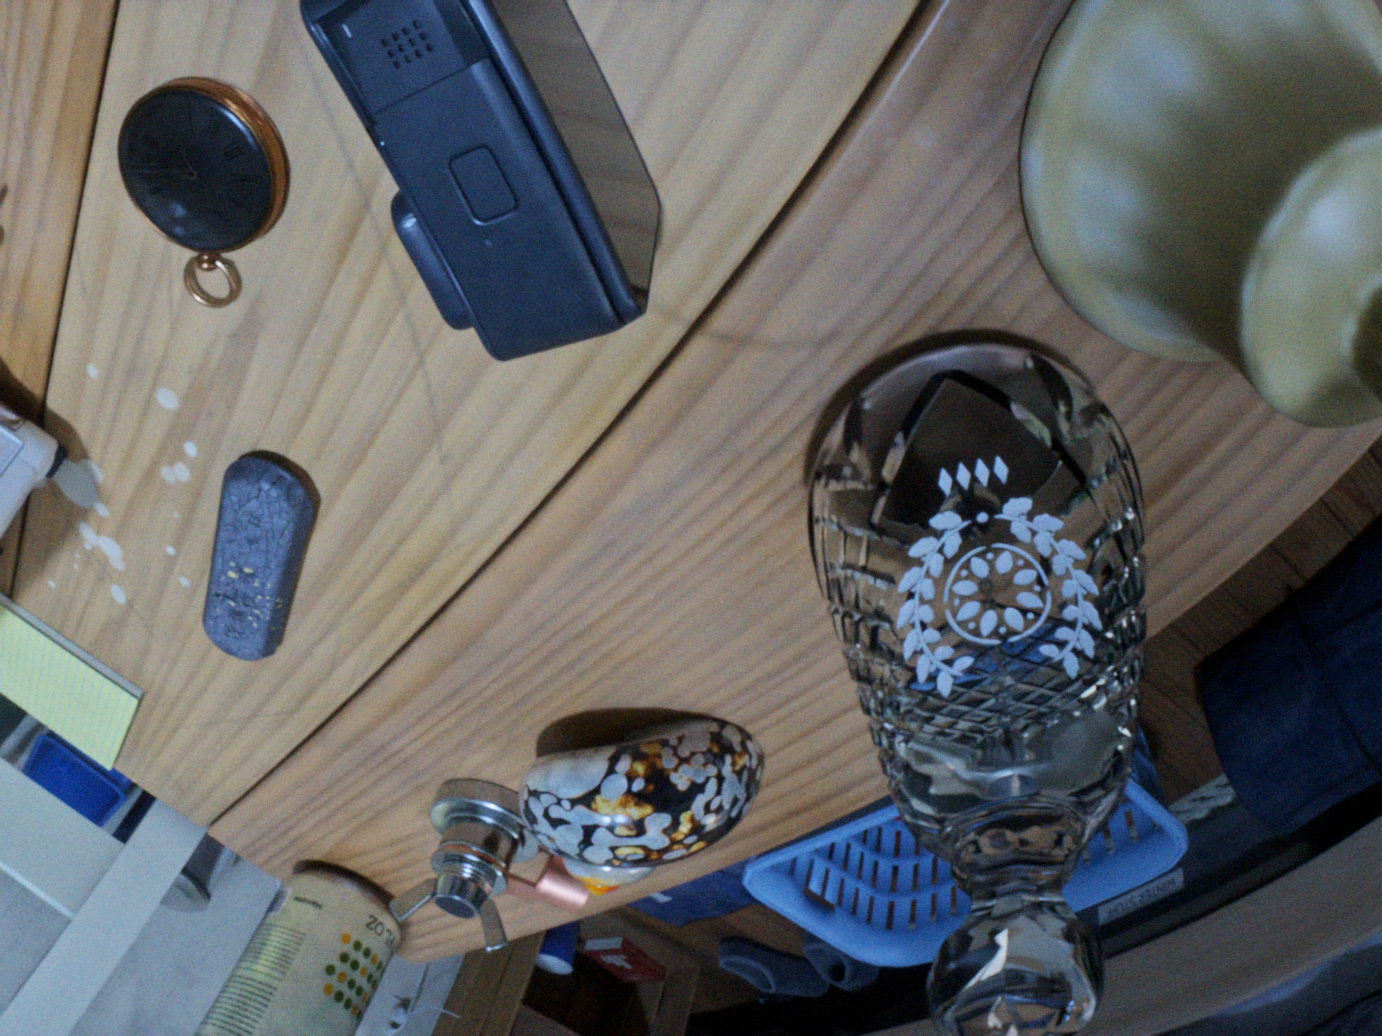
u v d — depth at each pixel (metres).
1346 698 0.308
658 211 0.142
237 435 0.252
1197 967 0.416
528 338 0.127
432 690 0.263
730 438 0.162
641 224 0.130
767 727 0.191
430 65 0.113
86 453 0.302
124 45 0.201
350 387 0.218
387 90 0.119
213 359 0.241
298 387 0.228
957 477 0.099
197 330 0.238
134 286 0.243
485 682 0.247
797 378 0.147
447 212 0.124
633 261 0.119
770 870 0.884
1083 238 0.092
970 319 0.119
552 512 0.200
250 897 1.728
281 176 0.191
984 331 0.118
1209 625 0.534
